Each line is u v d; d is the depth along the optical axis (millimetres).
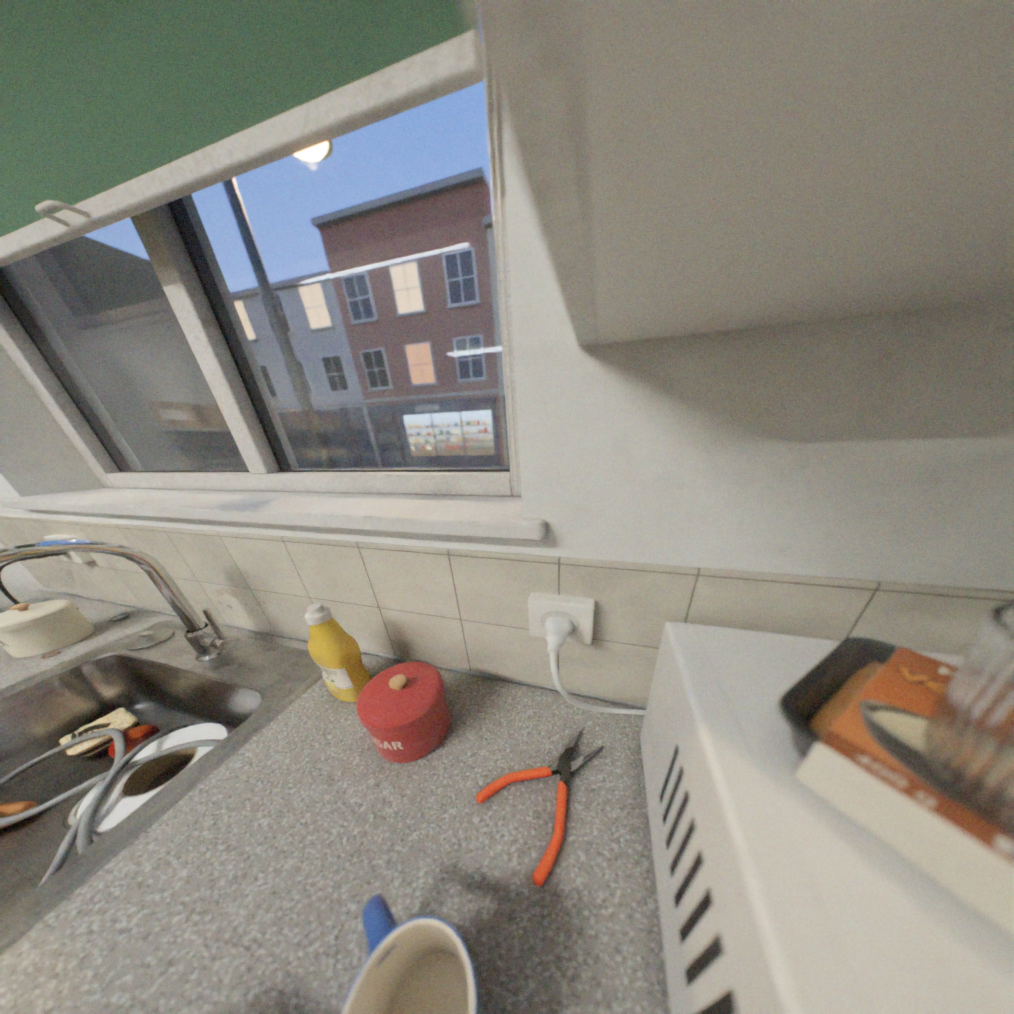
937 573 273
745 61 62
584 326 213
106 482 781
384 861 286
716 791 158
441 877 274
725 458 276
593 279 150
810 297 179
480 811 321
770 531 294
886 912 114
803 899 118
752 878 124
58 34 313
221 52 284
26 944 245
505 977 222
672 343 249
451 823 312
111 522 628
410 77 252
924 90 69
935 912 114
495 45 58
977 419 221
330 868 283
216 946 241
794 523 285
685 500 302
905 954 105
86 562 731
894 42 60
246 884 274
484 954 233
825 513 275
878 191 99
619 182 91
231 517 473
